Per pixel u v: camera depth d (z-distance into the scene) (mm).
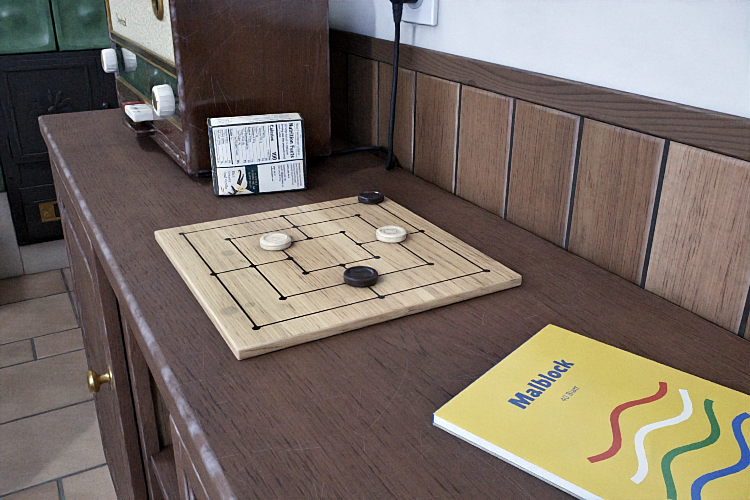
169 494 880
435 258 645
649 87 588
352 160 979
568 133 673
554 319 561
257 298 570
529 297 596
